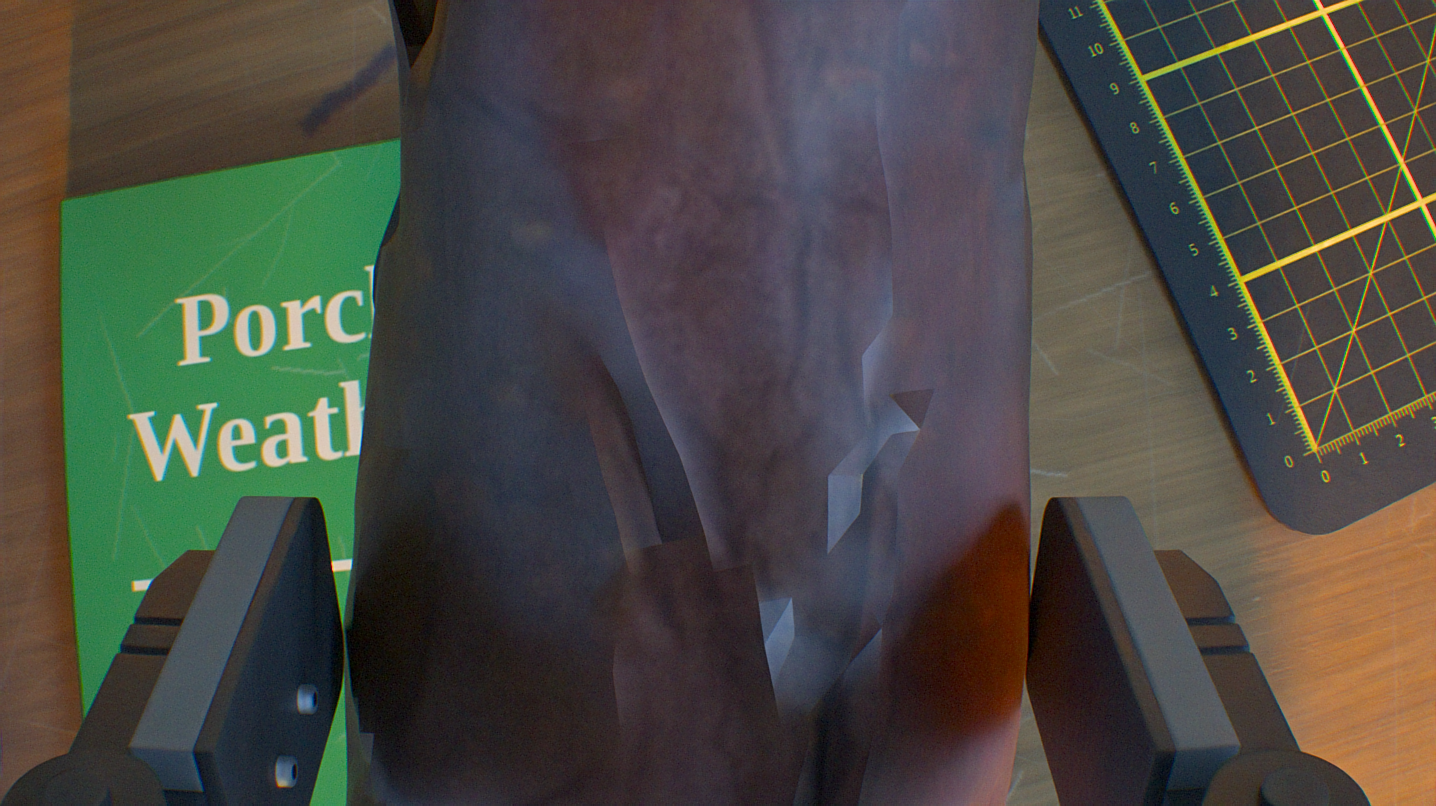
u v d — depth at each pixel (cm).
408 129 13.0
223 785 9.7
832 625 11.4
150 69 32.8
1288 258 30.0
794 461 11.2
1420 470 29.0
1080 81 31.0
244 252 29.7
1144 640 10.9
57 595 30.6
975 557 12.5
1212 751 9.8
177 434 29.1
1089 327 30.4
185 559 12.3
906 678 11.7
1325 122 30.5
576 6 11.1
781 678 11.1
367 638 13.1
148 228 29.9
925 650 12.0
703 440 11.2
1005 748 13.0
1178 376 30.1
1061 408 30.1
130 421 29.2
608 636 11.2
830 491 11.3
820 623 11.4
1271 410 29.5
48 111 32.8
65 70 33.0
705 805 11.1
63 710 30.1
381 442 13.7
